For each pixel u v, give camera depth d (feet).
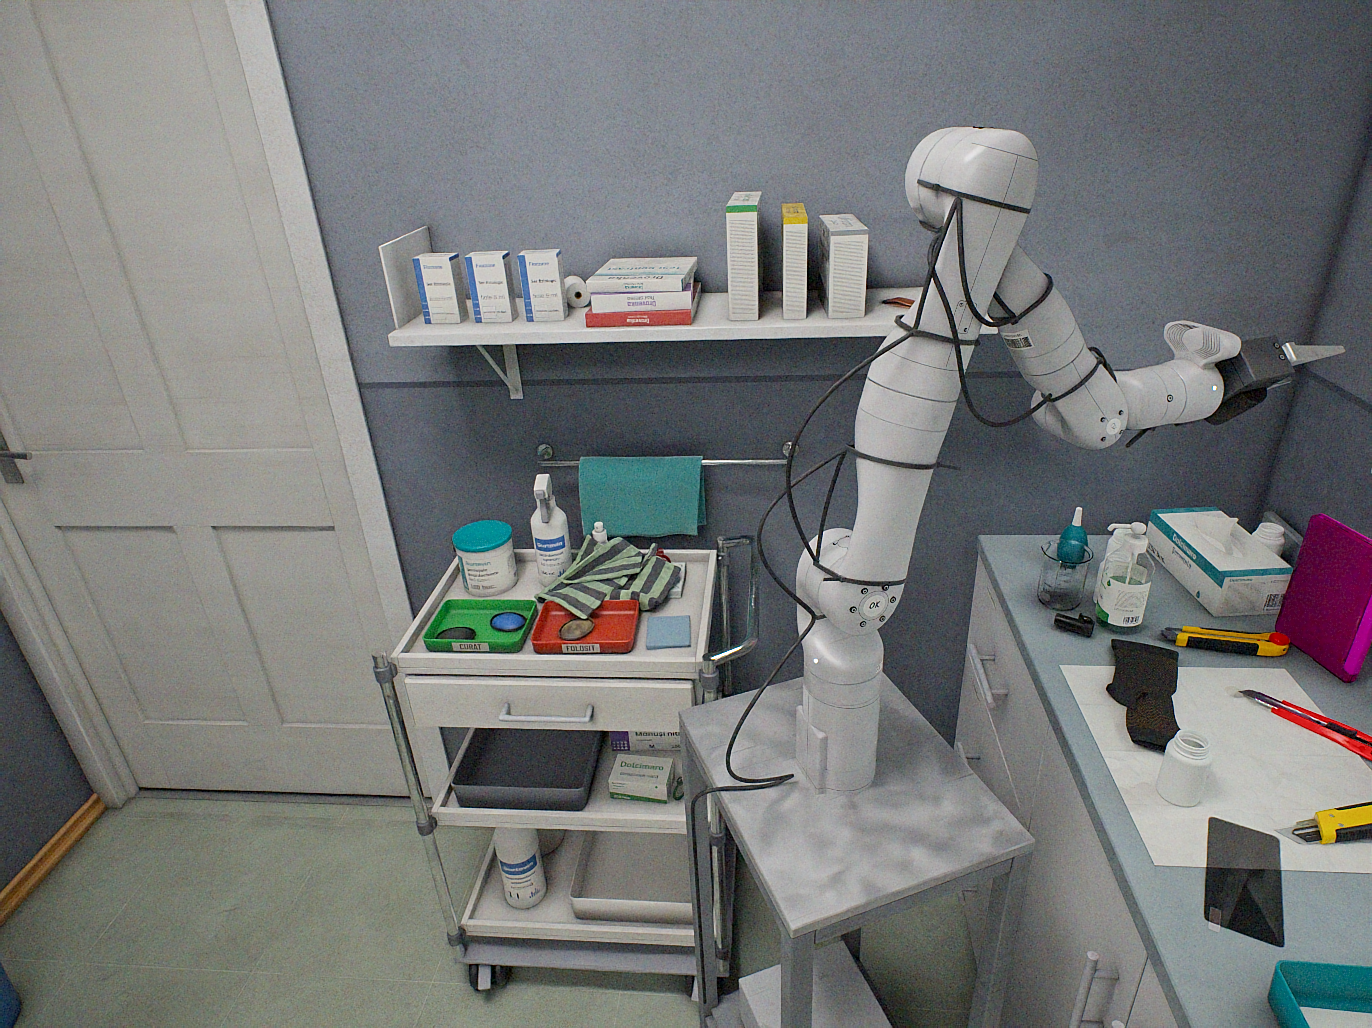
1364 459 4.287
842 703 3.176
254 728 7.096
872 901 2.966
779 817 3.308
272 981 5.869
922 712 6.170
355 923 6.249
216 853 6.890
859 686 3.143
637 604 4.828
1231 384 3.186
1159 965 2.777
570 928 5.457
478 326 4.445
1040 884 4.083
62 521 6.273
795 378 5.079
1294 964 2.556
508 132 4.577
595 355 5.120
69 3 4.683
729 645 5.739
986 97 4.304
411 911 6.318
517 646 4.596
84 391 5.802
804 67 4.312
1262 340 3.164
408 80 4.500
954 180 2.411
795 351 5.003
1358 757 3.486
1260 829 3.189
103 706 7.127
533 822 5.023
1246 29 4.076
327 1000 5.728
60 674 6.775
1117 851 3.134
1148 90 4.229
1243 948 2.774
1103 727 3.711
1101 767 3.507
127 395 5.738
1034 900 4.179
